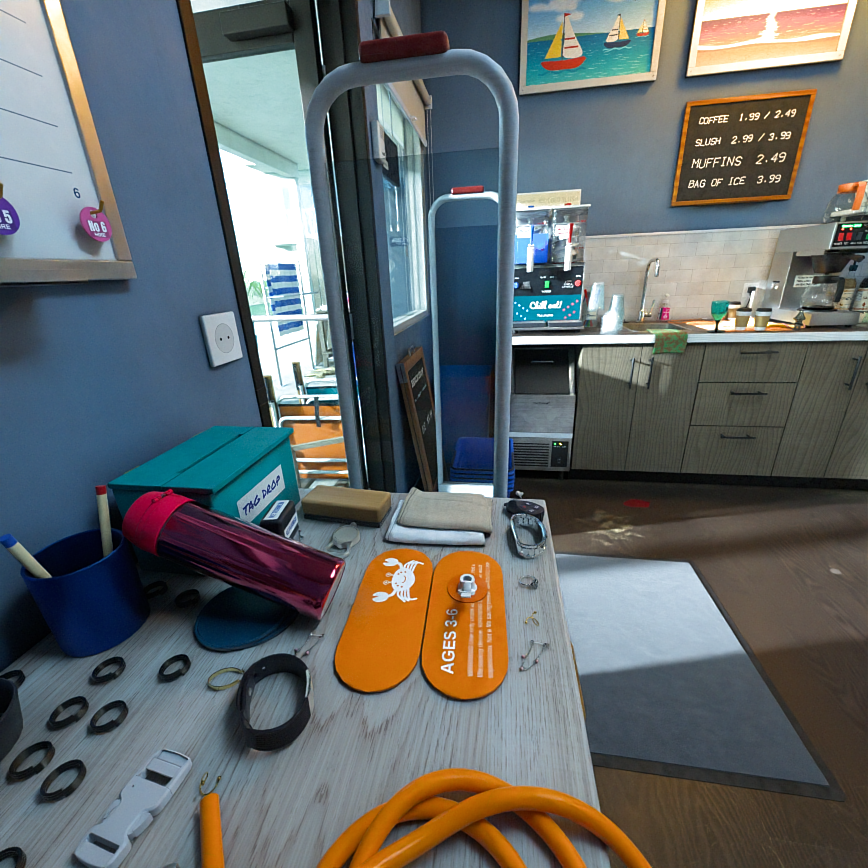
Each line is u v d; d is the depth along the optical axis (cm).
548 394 235.9
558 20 218.5
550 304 236.9
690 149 229.5
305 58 133.1
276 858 26.1
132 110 54.1
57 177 44.1
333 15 130.9
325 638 41.8
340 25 131.5
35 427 43.6
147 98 56.3
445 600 45.4
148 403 57.5
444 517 57.9
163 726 34.2
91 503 49.8
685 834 95.8
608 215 248.6
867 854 91.4
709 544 193.4
